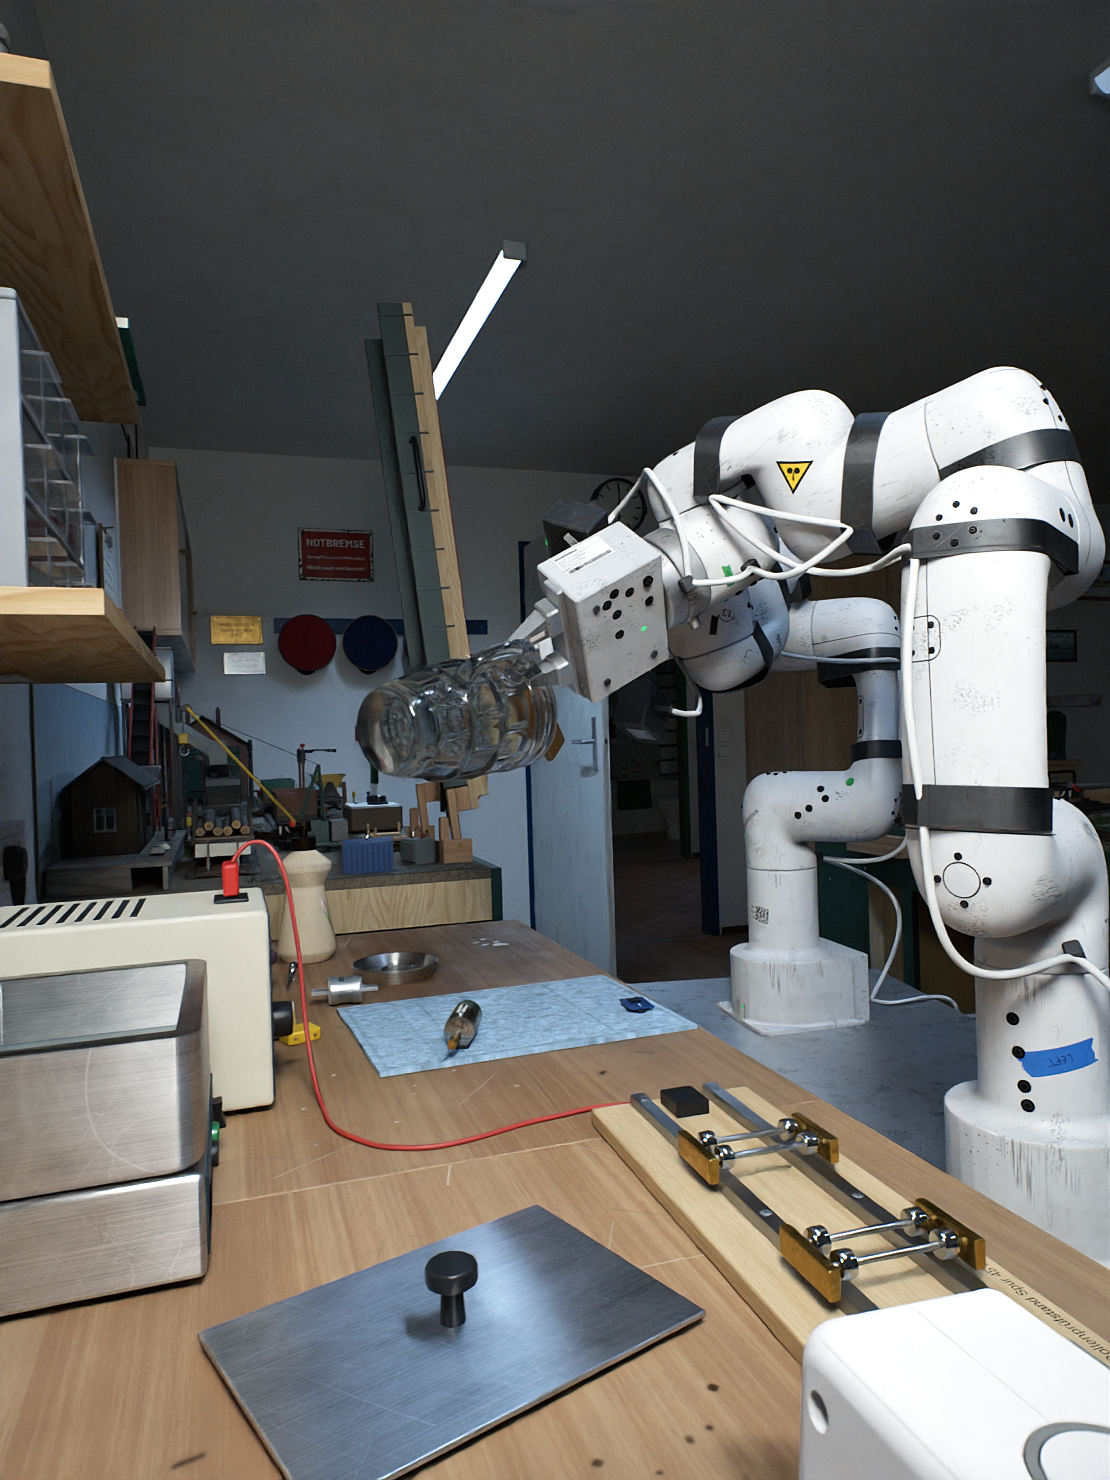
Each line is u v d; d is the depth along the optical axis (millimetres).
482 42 1882
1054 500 564
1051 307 3164
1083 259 2844
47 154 709
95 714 2179
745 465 727
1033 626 535
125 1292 493
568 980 1074
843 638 1093
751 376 3686
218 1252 528
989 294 3053
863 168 2345
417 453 1733
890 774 1058
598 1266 488
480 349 3350
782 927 1105
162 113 2064
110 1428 395
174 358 3350
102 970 641
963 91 2075
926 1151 767
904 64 1984
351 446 4395
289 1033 763
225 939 713
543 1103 728
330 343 3263
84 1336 457
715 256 2751
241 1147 666
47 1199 472
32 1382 425
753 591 1000
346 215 2479
